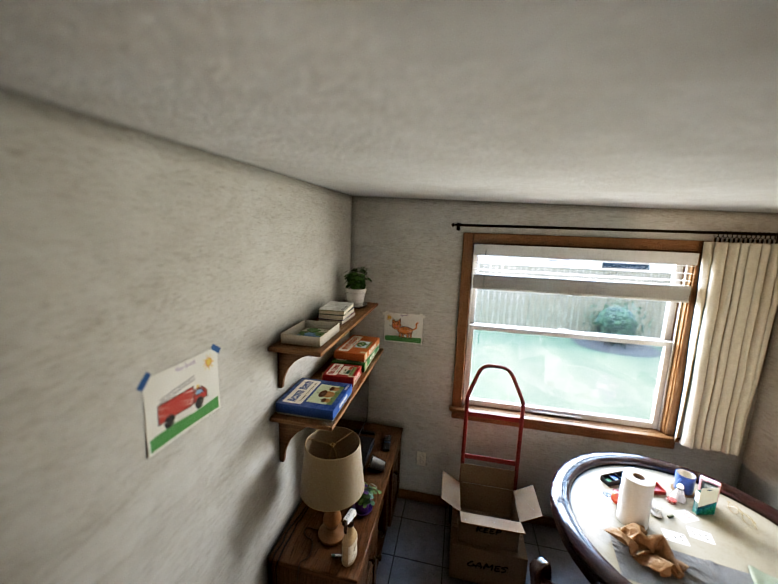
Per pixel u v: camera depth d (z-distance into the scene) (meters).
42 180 0.644
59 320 0.687
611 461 2.034
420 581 2.070
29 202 0.627
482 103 0.518
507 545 2.018
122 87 0.536
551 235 2.191
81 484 0.750
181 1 0.310
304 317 1.798
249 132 0.775
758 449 2.054
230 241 1.181
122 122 0.750
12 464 0.628
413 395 2.559
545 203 2.149
